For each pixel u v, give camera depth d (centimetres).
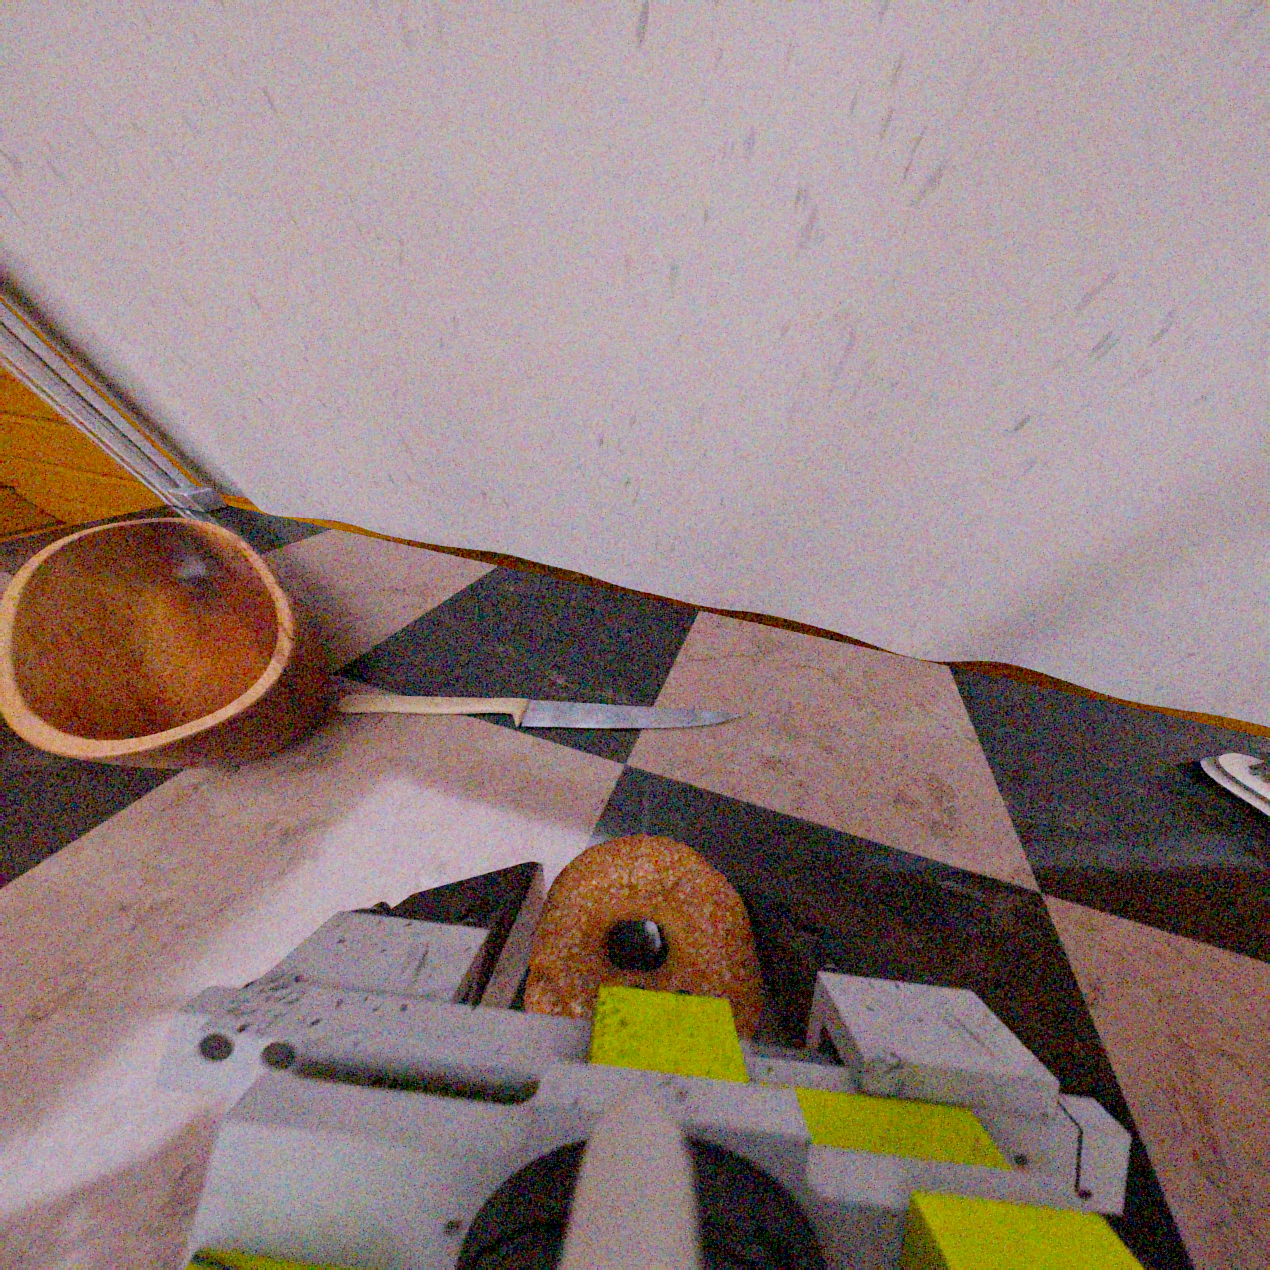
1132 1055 12.8
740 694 24.8
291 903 14.4
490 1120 5.9
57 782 17.2
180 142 17.5
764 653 28.4
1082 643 26.1
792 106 12.0
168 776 17.8
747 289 15.8
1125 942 15.4
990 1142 6.9
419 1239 5.4
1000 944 15.0
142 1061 11.2
